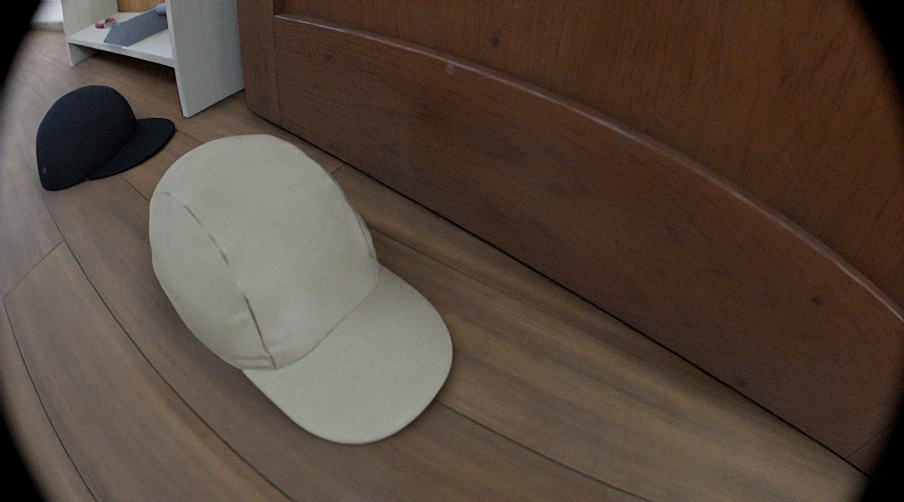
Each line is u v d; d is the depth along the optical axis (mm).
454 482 239
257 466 227
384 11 325
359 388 260
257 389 266
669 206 257
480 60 301
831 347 211
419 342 293
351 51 355
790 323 230
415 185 400
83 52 774
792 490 223
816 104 166
